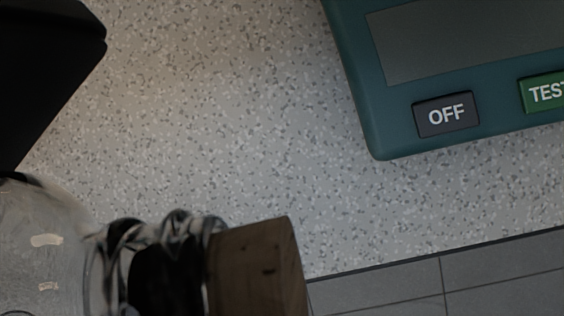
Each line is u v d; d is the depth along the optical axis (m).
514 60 0.192
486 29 0.192
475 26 0.194
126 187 0.358
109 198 0.367
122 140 0.345
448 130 0.218
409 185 0.280
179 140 0.329
